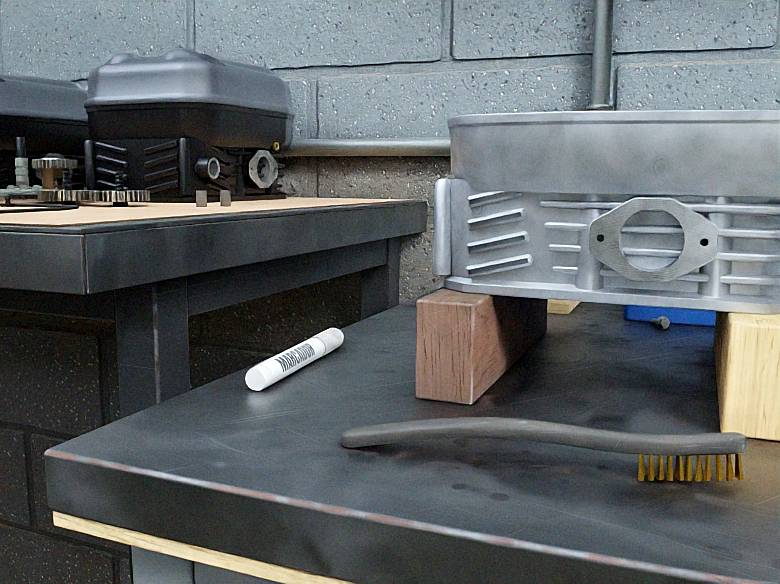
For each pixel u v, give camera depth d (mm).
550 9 914
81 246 444
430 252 1016
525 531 282
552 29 917
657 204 411
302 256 761
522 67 940
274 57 1065
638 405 440
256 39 1072
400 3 985
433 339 442
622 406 438
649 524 287
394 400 448
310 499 309
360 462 350
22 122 982
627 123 406
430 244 1014
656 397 457
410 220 948
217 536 325
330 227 744
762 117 382
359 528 298
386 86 1008
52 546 1373
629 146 408
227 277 641
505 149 436
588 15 898
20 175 952
